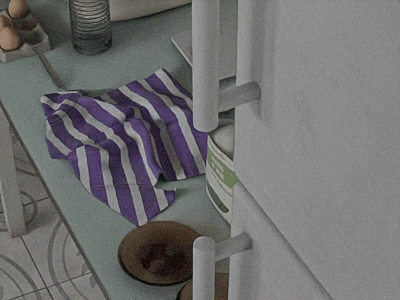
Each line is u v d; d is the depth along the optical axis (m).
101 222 1.574
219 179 1.531
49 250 2.512
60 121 1.748
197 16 0.783
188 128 1.713
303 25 0.748
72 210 1.599
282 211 0.875
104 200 1.611
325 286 0.828
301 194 0.829
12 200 2.478
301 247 0.856
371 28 0.657
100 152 1.670
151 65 1.916
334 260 0.799
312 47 0.744
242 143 0.922
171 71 1.897
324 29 0.719
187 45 1.935
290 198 0.852
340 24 0.695
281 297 0.929
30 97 1.850
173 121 1.752
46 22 2.054
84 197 1.624
